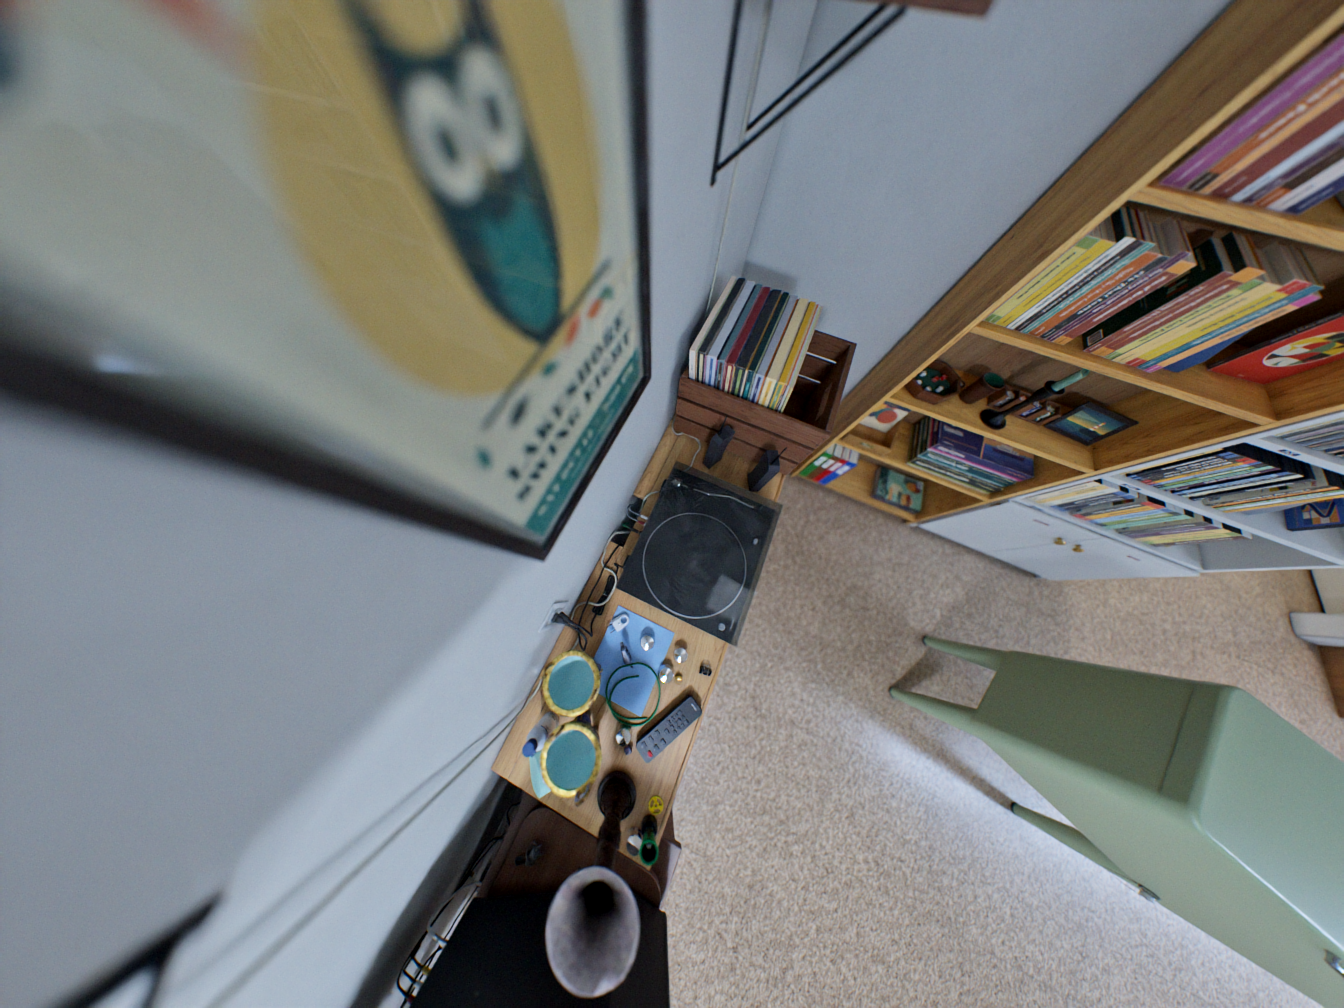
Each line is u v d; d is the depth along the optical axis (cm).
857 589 157.9
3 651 8.9
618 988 50.2
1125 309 67.1
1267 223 46.1
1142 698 76.4
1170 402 83.7
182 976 18.6
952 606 154.5
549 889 69.3
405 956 66.7
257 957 24.1
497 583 36.9
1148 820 67.1
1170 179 47.8
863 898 115.9
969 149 68.3
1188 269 55.1
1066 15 51.2
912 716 137.5
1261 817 58.7
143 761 13.0
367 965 47.4
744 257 105.9
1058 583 158.1
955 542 166.4
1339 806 59.1
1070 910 113.7
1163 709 72.3
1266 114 40.3
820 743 134.2
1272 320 68.1
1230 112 40.3
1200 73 44.9
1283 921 57.1
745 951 111.0
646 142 25.3
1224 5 45.4
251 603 14.4
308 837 24.1
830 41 63.8
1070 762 78.2
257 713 16.7
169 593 11.7
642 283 36.8
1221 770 61.5
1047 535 126.6
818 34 63.7
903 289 97.9
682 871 119.3
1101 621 151.1
